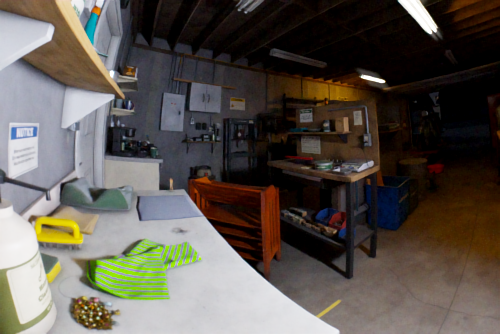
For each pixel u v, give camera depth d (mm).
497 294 371
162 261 313
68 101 539
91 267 179
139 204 618
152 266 276
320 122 2164
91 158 1112
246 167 3670
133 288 185
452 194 2211
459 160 3931
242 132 3491
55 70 331
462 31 2953
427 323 424
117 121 2212
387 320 547
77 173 598
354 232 1302
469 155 4120
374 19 2655
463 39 3220
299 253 1466
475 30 2770
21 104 233
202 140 3111
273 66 4336
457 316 379
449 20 2520
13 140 180
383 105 2883
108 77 421
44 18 126
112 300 127
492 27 2796
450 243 1149
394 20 2832
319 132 1957
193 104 3136
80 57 248
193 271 313
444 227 1453
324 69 4833
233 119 3443
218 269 342
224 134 3586
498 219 1156
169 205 688
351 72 5182
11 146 168
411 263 1063
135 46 2882
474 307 379
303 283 1030
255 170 3431
